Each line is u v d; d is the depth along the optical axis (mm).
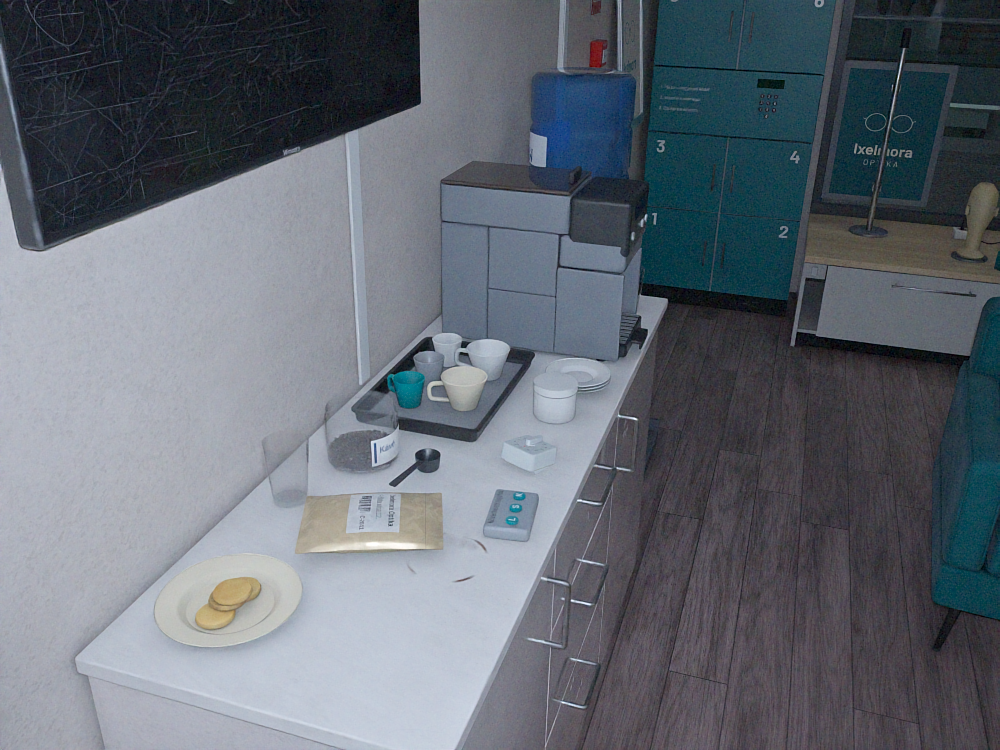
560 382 1701
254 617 1200
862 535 2952
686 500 3119
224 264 1331
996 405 2479
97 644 1156
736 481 3235
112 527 1182
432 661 1139
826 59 4091
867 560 2832
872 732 2214
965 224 4567
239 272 1370
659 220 4622
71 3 903
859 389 3921
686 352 4243
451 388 1700
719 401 3796
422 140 1952
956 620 2587
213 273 1308
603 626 2187
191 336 1281
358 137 1670
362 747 1031
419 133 1931
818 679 2370
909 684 2360
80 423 1098
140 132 1024
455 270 1969
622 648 2462
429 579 1285
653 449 3413
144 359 1192
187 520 1339
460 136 2163
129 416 1181
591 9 3164
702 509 3071
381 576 1289
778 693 2324
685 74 4302
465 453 1600
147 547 1258
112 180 994
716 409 3730
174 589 1231
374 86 1554
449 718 1057
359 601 1240
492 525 1368
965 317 4014
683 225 4594
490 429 1680
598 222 1826
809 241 4317
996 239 4398
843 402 3807
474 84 2200
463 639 1176
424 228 2036
